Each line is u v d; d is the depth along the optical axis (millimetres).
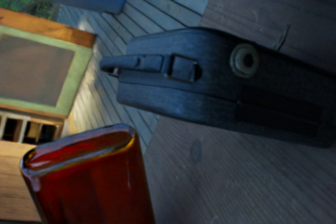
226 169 297
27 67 3517
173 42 172
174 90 163
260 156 266
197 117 158
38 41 3372
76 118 3741
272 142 258
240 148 287
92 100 3351
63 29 3418
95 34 3574
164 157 392
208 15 368
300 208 225
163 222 368
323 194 213
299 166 233
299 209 226
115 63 182
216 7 358
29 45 3384
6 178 2511
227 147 302
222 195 295
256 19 300
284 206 237
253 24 302
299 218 224
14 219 2188
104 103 3027
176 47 168
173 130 386
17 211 2262
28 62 3542
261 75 170
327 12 235
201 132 339
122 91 218
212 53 157
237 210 276
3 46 3308
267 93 172
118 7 3072
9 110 3939
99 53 3452
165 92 169
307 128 188
